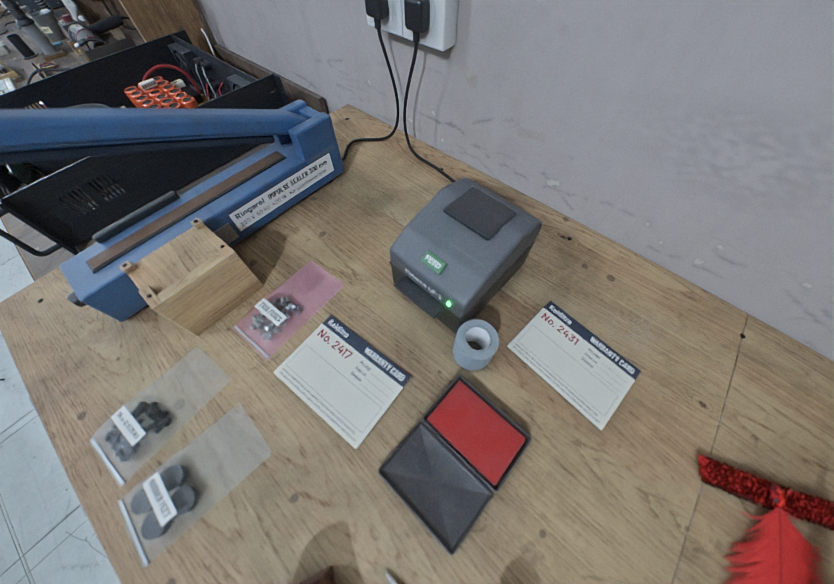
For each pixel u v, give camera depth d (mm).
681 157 397
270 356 416
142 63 826
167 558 302
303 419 375
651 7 322
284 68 853
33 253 547
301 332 436
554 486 341
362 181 606
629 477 345
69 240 585
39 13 1111
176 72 894
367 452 357
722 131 352
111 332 431
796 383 403
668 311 461
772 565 293
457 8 450
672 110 370
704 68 327
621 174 462
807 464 351
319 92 824
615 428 373
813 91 285
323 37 675
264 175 500
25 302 455
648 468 350
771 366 416
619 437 368
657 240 493
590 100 423
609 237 548
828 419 378
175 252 410
